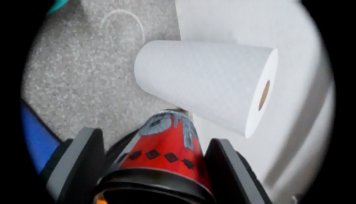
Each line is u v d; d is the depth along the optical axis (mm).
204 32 307
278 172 373
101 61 231
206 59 176
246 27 241
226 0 237
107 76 247
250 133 189
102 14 206
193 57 190
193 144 62
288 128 285
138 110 321
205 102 178
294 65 217
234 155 54
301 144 279
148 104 338
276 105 280
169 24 309
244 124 151
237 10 234
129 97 294
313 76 202
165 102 379
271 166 381
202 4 272
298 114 254
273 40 221
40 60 165
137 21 253
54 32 167
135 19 249
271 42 225
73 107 219
